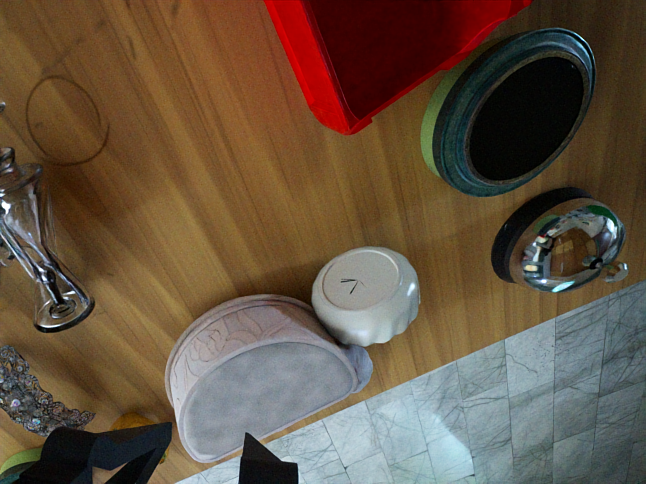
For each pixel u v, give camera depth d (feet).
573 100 0.917
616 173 1.171
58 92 0.902
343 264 1.127
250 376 1.050
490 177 0.989
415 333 1.402
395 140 1.046
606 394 5.925
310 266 1.213
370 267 1.081
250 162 1.032
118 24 0.850
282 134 1.005
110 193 1.032
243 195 1.075
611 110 1.074
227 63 0.911
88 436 0.521
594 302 4.947
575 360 5.458
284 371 1.059
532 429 6.166
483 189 1.030
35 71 0.876
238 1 0.854
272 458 0.561
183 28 0.867
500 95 0.891
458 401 5.625
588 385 5.766
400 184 1.110
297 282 1.237
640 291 4.938
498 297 1.361
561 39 0.871
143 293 1.195
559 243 1.099
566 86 0.899
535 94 0.899
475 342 1.459
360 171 1.078
